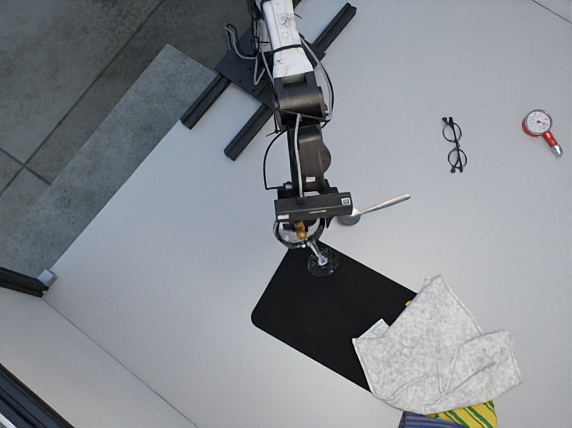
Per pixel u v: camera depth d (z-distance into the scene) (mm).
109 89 2311
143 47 2353
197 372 1345
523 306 1365
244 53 1448
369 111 1491
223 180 1455
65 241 2162
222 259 1407
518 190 1432
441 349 1328
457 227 1413
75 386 936
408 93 1500
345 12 1532
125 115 2279
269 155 1468
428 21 1548
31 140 2266
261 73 1357
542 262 1388
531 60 1515
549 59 1515
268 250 1410
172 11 2389
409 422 1293
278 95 973
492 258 1393
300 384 1333
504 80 1503
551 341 1344
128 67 2333
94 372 1105
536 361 1334
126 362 1353
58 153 2251
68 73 2332
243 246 1413
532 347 1342
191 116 1465
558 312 1360
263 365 1345
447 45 1530
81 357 1140
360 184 1444
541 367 1331
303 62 986
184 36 2360
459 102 1491
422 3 1562
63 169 2231
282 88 976
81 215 2185
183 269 1403
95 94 2307
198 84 2304
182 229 1427
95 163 2234
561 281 1377
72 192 2208
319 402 1323
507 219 1415
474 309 1365
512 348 1325
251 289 1388
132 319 1377
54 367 949
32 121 2285
